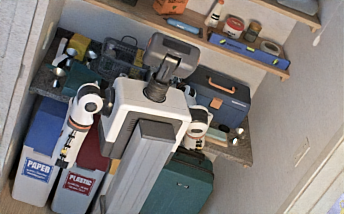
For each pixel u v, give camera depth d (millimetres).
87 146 2949
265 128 2768
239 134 2823
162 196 3136
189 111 2066
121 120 1902
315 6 2520
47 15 2245
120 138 1949
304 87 2463
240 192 2801
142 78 2810
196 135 2160
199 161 3148
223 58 3019
